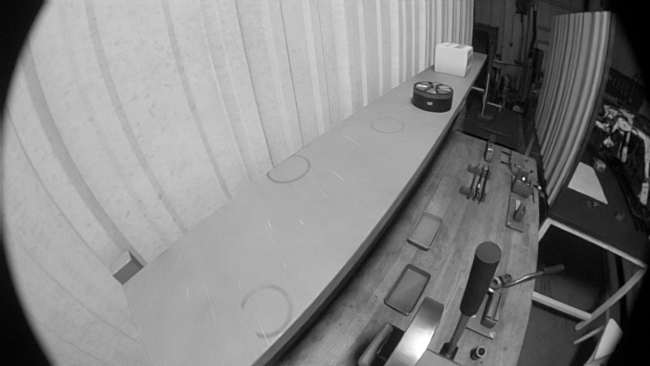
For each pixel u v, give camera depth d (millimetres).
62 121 133
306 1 330
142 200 235
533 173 1047
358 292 726
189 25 216
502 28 3974
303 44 369
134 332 245
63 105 129
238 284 196
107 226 196
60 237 149
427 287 700
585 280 1110
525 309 536
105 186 195
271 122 378
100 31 135
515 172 1078
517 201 900
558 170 806
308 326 627
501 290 610
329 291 200
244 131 321
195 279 201
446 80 617
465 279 691
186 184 289
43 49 86
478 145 1322
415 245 830
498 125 1459
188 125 261
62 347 130
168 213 271
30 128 92
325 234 236
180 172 277
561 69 884
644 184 490
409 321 620
